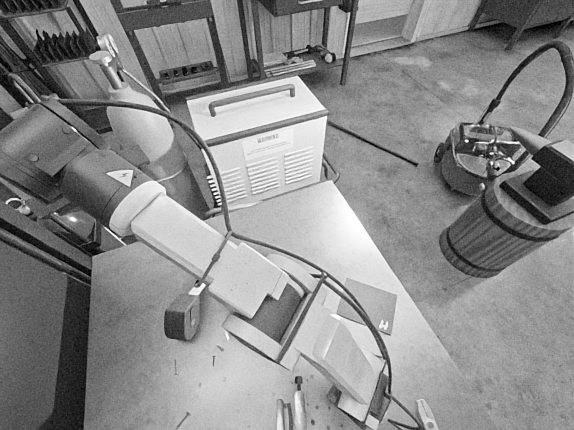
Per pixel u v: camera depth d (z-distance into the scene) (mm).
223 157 923
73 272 727
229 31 2519
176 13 1982
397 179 2011
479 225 1335
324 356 248
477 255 1424
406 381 531
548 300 1461
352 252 701
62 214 332
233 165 970
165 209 230
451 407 504
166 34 2370
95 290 658
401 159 2136
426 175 2027
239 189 1082
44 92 2247
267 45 2762
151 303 635
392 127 2377
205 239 235
